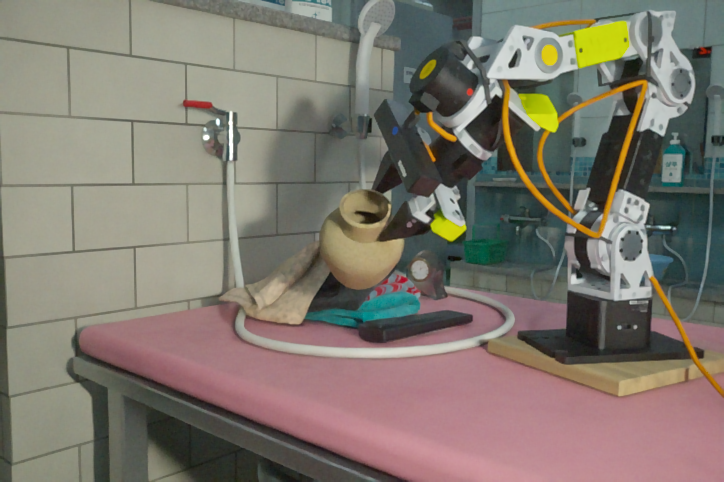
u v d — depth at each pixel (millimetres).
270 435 728
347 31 1429
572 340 854
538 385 762
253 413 744
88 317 1078
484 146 738
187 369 829
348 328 1017
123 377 920
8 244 981
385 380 772
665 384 761
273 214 1337
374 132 1532
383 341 923
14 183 981
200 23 1184
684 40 3255
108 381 944
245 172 1279
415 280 1258
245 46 1257
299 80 1359
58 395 1052
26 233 998
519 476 541
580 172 3634
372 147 1532
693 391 749
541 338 862
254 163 1293
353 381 767
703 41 3201
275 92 1317
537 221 3712
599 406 698
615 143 838
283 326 1024
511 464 558
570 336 865
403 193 5028
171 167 1164
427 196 719
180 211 1184
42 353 1029
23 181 990
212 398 793
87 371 983
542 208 3793
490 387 753
